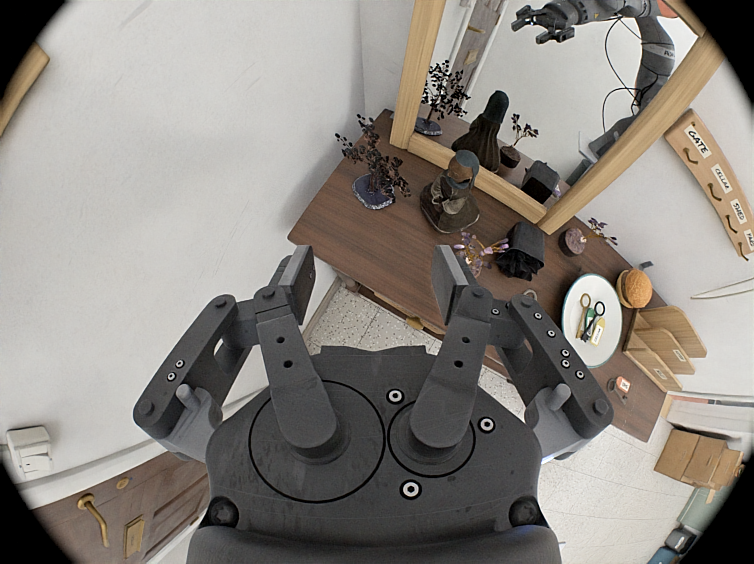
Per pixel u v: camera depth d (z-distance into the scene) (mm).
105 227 167
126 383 261
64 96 63
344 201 433
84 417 178
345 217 428
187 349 70
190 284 338
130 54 95
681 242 273
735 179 94
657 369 318
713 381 379
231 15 149
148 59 114
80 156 108
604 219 401
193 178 252
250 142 305
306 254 121
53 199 97
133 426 291
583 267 409
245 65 214
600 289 381
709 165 129
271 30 203
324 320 1230
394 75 403
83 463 165
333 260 415
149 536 394
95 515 139
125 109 126
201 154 243
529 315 84
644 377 362
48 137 68
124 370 252
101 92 94
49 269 113
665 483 877
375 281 408
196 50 150
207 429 56
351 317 1231
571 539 902
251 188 365
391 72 398
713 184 139
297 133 386
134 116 139
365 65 407
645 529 765
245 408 57
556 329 77
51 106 56
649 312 346
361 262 414
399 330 1218
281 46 234
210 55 167
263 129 312
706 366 386
